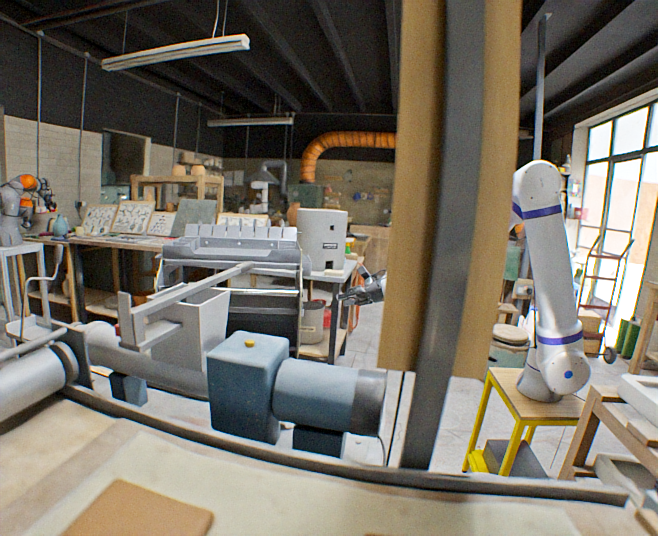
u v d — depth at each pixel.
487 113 0.462
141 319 0.642
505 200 0.479
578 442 0.844
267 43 3.684
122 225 3.088
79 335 0.620
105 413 0.593
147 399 0.987
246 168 6.975
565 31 2.619
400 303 0.540
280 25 3.218
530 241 1.010
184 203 3.016
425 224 0.511
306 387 0.744
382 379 0.741
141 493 0.385
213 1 2.699
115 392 0.893
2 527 0.328
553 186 0.912
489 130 0.466
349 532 0.386
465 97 0.421
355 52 3.849
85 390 0.611
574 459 0.846
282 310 1.664
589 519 0.387
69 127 3.317
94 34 2.980
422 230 0.514
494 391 2.353
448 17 0.408
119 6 2.378
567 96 3.964
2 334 2.541
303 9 2.872
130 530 0.329
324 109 6.434
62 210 3.416
